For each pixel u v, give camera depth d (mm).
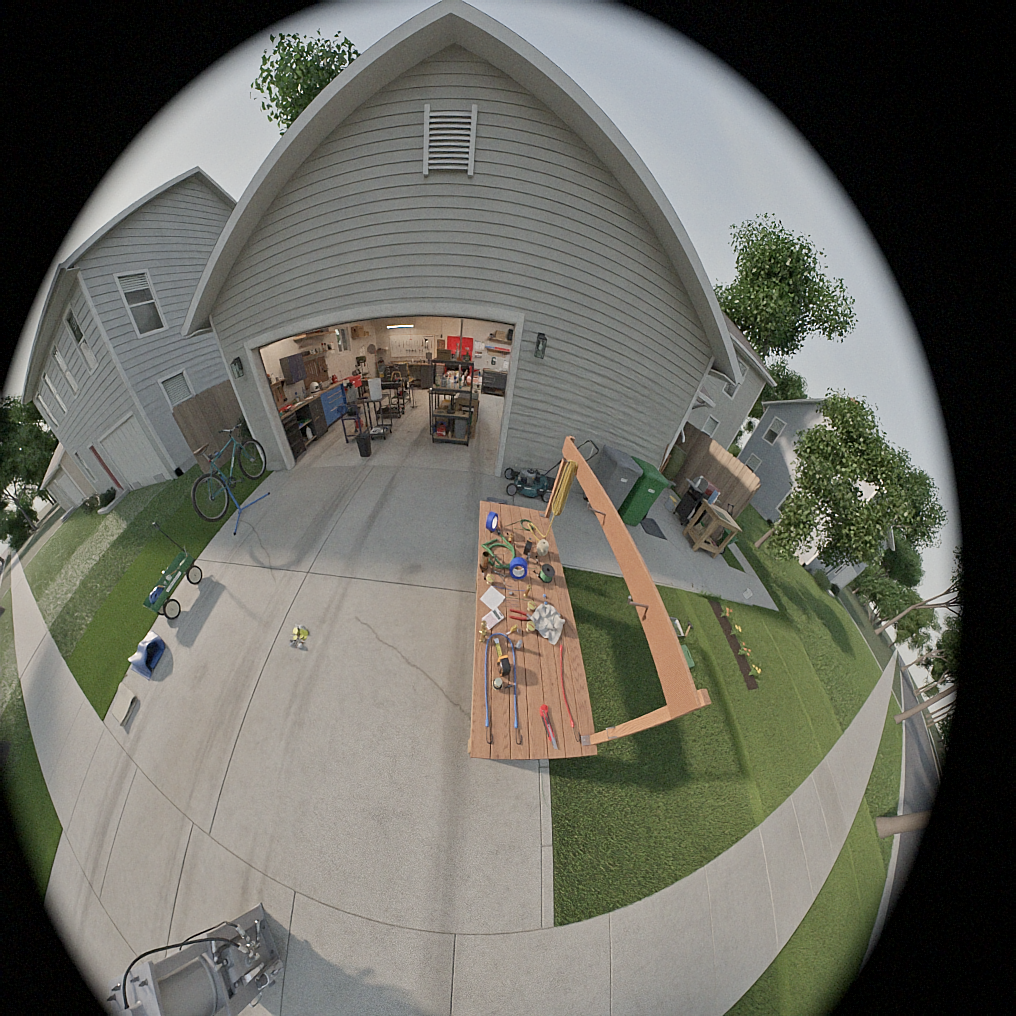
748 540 4962
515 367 2582
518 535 1573
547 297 1922
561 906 965
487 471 3939
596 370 2436
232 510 2879
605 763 1514
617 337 2063
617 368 2343
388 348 7171
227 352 1964
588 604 2424
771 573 3962
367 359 6687
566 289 1815
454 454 4250
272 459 3533
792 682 1885
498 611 1188
